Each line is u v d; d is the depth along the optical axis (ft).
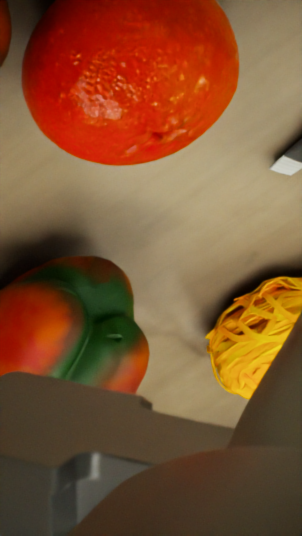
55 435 0.430
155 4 0.943
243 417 0.362
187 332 1.654
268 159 1.341
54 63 0.958
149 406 0.477
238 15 1.124
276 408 0.351
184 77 0.955
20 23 1.061
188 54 0.951
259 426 0.348
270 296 1.520
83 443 0.423
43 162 1.241
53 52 0.957
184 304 1.583
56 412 0.450
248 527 0.258
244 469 0.288
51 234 1.360
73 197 1.308
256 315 1.521
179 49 0.947
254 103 1.246
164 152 1.035
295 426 0.339
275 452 0.295
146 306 1.561
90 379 1.271
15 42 1.080
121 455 0.413
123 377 1.283
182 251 1.465
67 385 0.475
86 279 1.287
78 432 0.432
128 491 0.303
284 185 1.395
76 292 1.262
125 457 0.412
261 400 0.361
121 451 0.416
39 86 0.978
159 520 0.269
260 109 1.257
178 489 0.286
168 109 0.969
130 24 0.936
